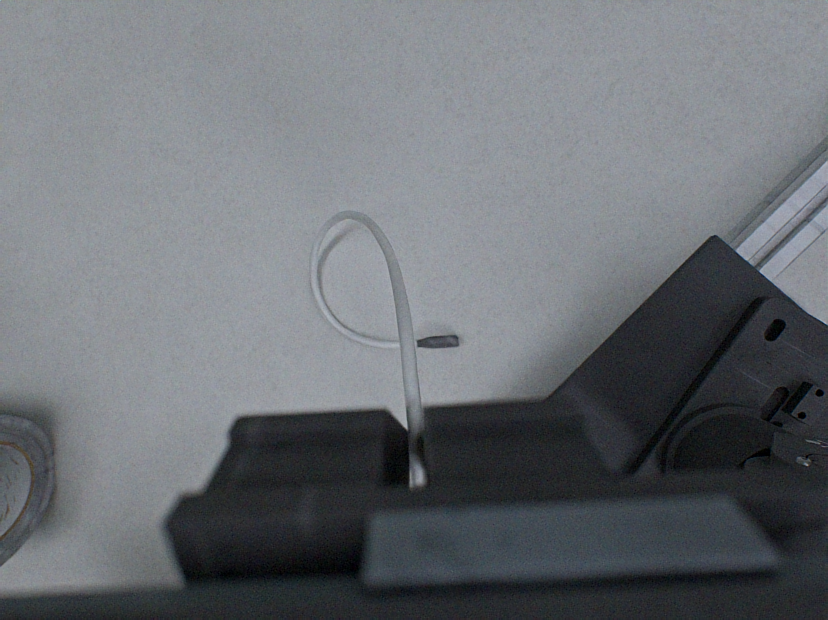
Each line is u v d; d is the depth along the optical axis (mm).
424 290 325
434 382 329
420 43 315
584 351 312
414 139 320
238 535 52
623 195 302
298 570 54
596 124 301
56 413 377
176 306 355
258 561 54
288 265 339
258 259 342
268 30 330
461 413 71
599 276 307
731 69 287
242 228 343
